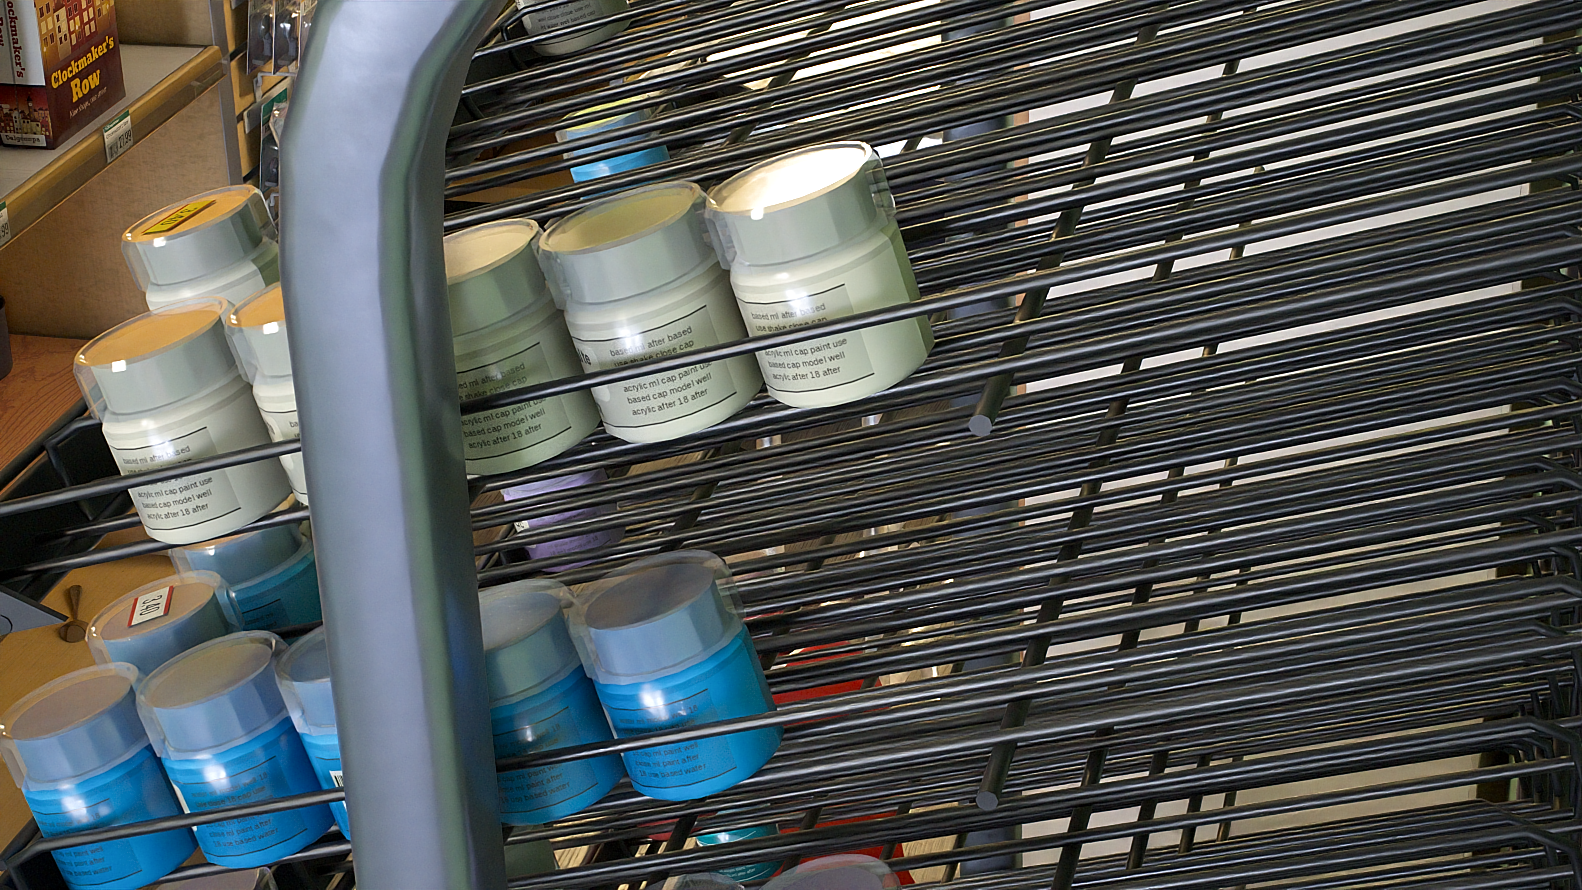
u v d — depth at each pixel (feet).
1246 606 2.490
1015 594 2.051
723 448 2.533
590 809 1.963
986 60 2.429
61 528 2.044
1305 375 2.743
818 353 1.757
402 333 1.688
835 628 2.094
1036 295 1.881
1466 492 1.831
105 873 2.050
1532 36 2.031
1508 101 1.720
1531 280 8.808
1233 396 2.257
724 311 1.803
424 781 1.813
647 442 1.820
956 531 2.199
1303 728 2.788
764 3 2.908
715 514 3.068
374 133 1.632
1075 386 2.380
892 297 1.761
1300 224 1.631
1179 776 2.130
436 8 1.591
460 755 1.814
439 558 1.756
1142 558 1.901
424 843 1.833
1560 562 2.917
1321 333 2.314
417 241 1.679
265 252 2.202
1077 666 1.782
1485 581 2.793
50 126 10.011
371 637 1.776
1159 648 1.766
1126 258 1.664
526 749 1.927
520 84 2.912
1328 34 3.082
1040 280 1.681
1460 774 2.129
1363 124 1.748
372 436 1.716
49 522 2.066
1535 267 2.306
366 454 1.722
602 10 2.949
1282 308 1.700
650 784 1.919
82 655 11.399
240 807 1.979
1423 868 2.494
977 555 2.140
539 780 1.935
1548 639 1.755
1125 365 2.413
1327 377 2.233
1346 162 2.500
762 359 1.791
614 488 2.520
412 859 1.840
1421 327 2.094
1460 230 1.716
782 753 2.370
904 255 1.778
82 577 11.991
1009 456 2.960
